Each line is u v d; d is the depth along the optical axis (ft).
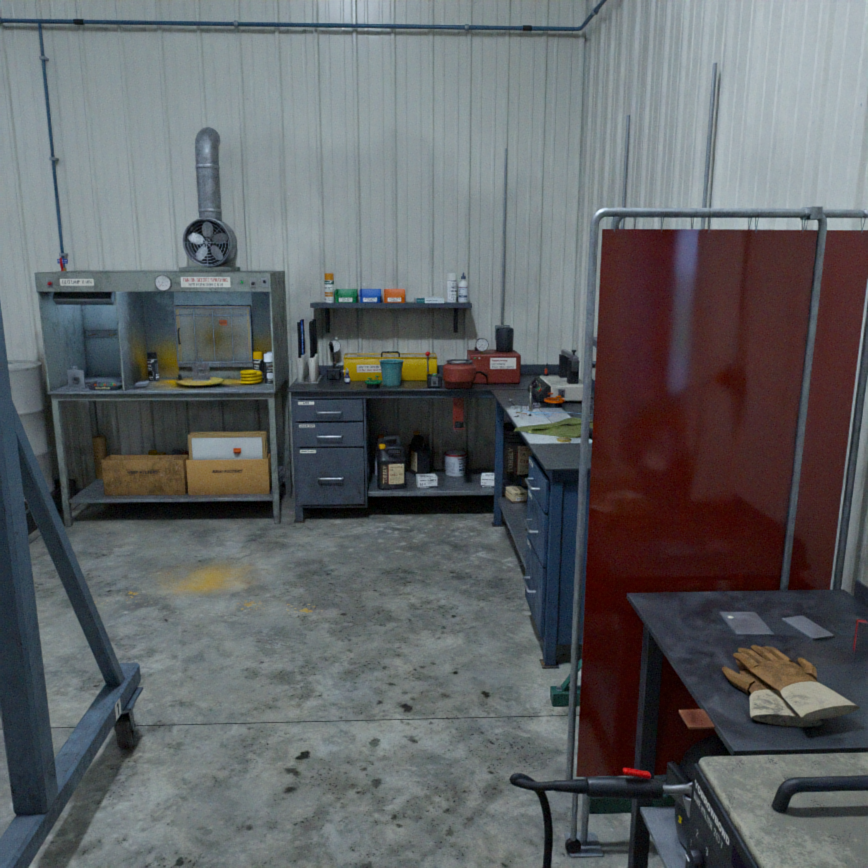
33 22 16.754
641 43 13.657
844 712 5.001
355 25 17.033
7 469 6.315
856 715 5.171
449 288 18.128
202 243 17.243
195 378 17.205
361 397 16.880
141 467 17.237
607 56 15.900
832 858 3.635
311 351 17.429
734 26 9.942
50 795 7.041
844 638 6.209
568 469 10.636
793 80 8.480
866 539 7.119
